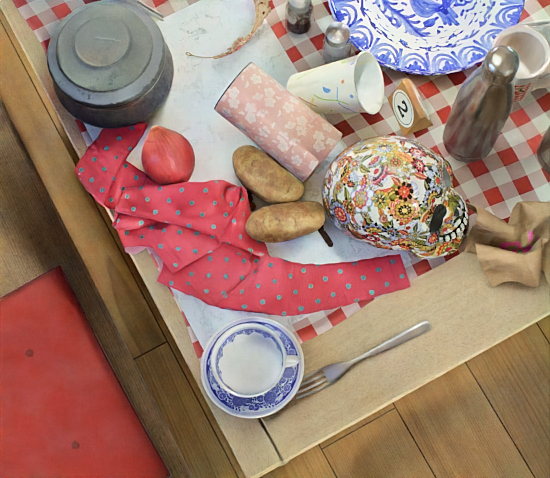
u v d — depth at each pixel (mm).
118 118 1349
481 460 2021
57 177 2201
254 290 1329
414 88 1395
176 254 1345
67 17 1337
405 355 1319
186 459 2027
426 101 1421
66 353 1593
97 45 1298
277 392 1285
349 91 1315
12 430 1559
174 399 2062
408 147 1248
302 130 1314
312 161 1316
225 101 1320
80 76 1297
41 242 1681
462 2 1451
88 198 2187
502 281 1339
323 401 1303
